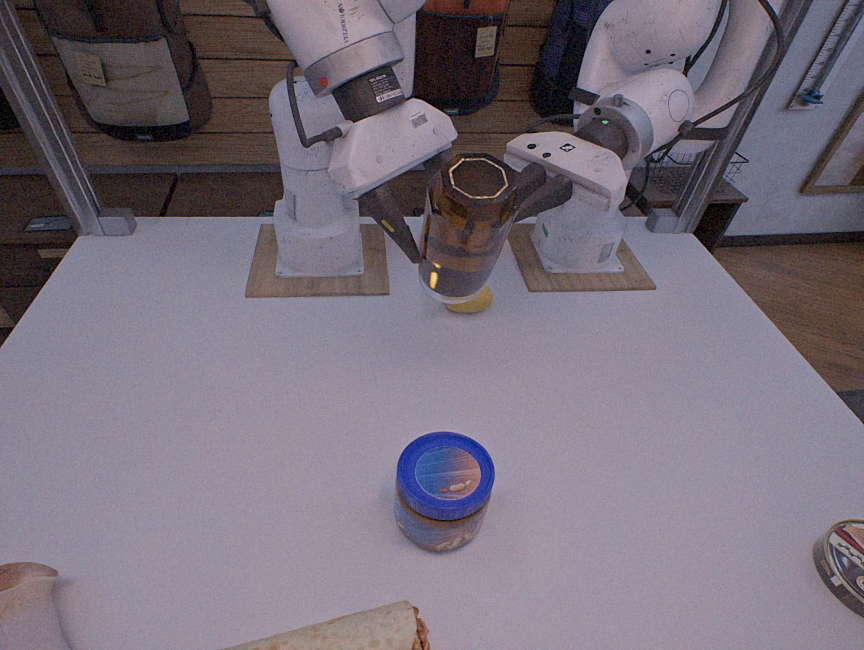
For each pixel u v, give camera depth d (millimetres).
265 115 1798
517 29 1723
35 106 700
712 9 508
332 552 495
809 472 597
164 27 1360
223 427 592
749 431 637
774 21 499
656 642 455
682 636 459
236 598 459
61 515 505
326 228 760
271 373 657
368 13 373
